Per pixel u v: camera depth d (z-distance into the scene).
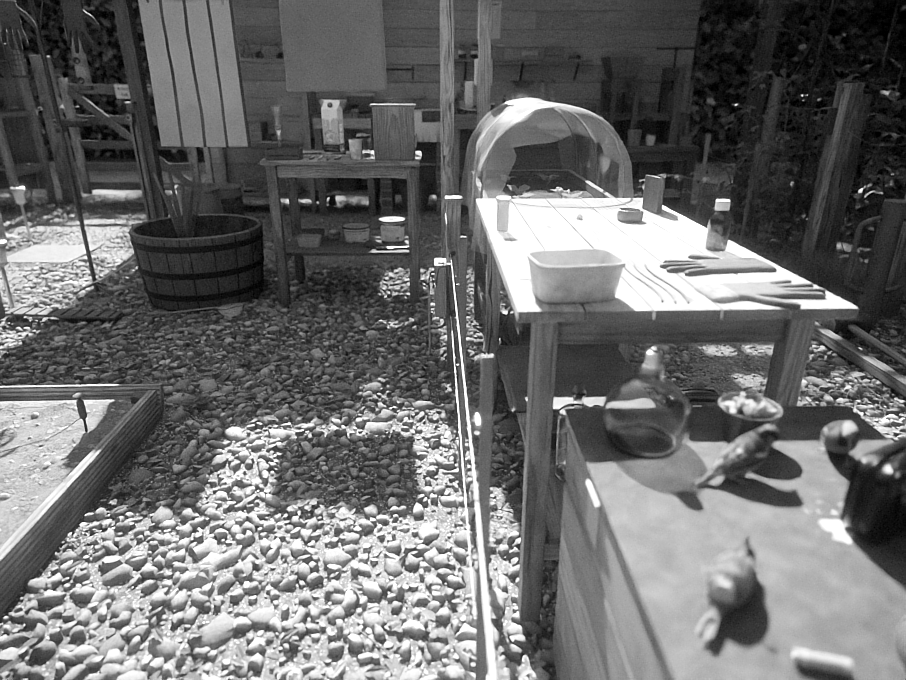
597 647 0.928
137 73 4.481
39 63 5.844
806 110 4.438
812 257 3.959
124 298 3.582
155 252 3.238
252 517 1.781
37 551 1.606
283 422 2.310
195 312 3.397
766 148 4.097
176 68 2.861
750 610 0.698
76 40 2.792
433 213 5.945
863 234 4.593
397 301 3.551
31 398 2.289
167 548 1.696
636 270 1.359
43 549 1.630
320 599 1.528
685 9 5.806
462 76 5.930
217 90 2.906
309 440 2.187
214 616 1.482
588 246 1.559
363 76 2.876
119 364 2.774
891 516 0.782
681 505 0.868
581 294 1.146
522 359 2.223
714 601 0.680
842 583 0.738
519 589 1.440
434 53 5.852
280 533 1.749
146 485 1.956
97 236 4.935
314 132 5.488
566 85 5.995
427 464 2.004
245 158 6.121
